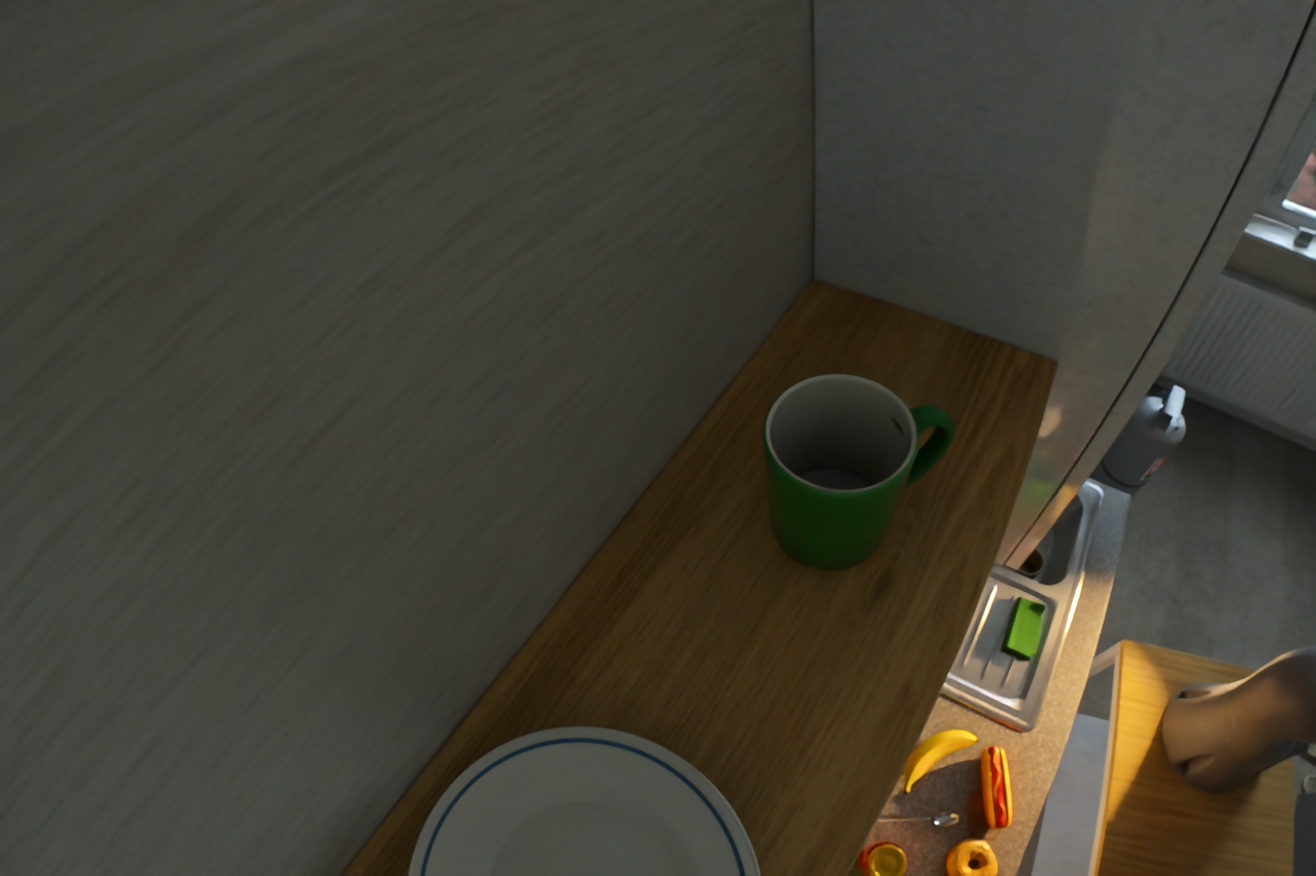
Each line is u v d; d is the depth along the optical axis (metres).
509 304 0.233
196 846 0.174
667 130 0.270
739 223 0.366
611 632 0.338
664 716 0.303
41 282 0.095
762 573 0.349
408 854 0.265
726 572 0.353
